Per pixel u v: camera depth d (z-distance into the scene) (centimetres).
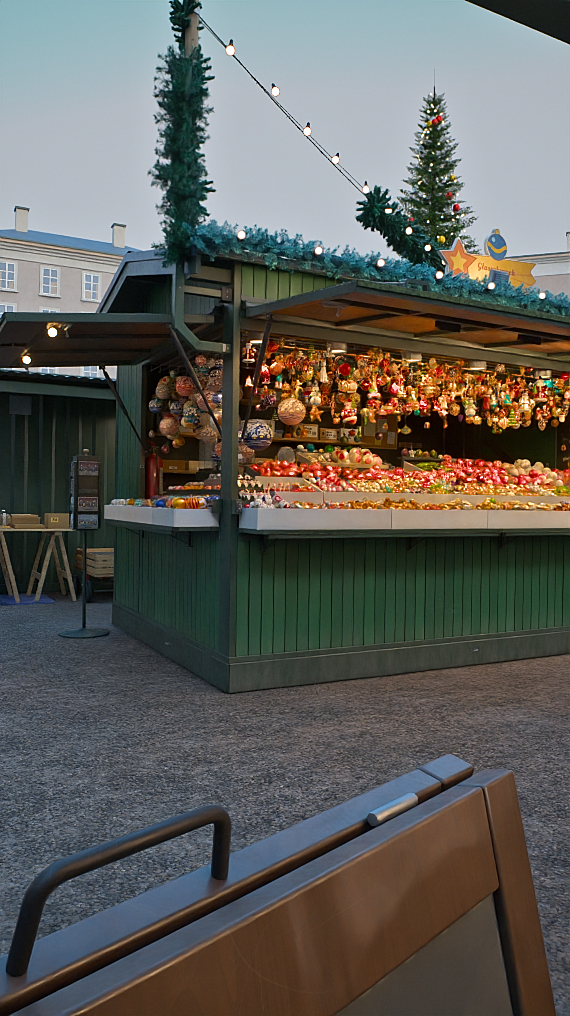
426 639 472.8
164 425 519.1
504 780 46.7
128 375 598.9
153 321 405.3
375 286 312.5
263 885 35.1
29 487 822.1
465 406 524.2
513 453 698.7
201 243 381.7
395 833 38.4
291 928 31.9
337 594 442.7
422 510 439.4
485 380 543.1
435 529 441.0
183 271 399.1
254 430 415.5
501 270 530.6
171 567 499.5
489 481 533.8
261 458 668.2
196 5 579.6
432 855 39.9
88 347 485.2
